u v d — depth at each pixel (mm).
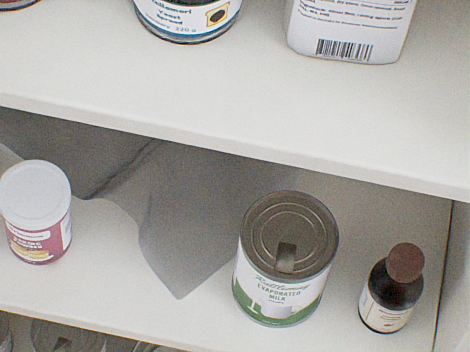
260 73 785
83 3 800
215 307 1090
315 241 1015
